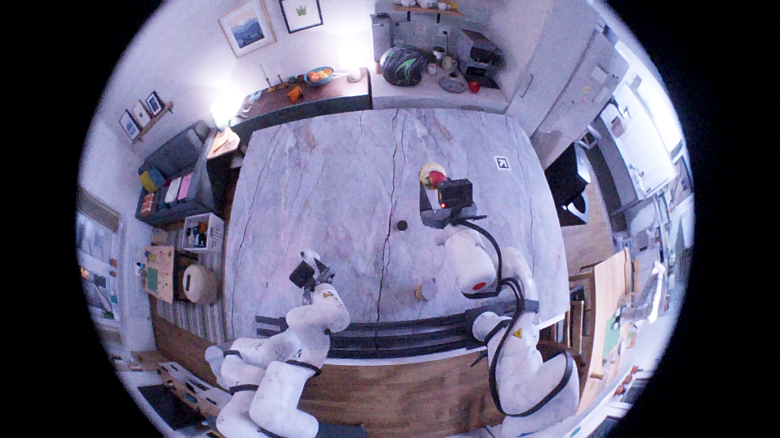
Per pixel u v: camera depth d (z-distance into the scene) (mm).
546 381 163
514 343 247
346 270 830
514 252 343
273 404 216
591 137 2228
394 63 941
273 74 1288
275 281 815
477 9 795
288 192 952
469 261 330
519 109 1126
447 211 453
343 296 796
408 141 1026
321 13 847
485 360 1360
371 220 895
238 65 1059
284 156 1025
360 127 1067
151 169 1294
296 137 1066
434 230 874
